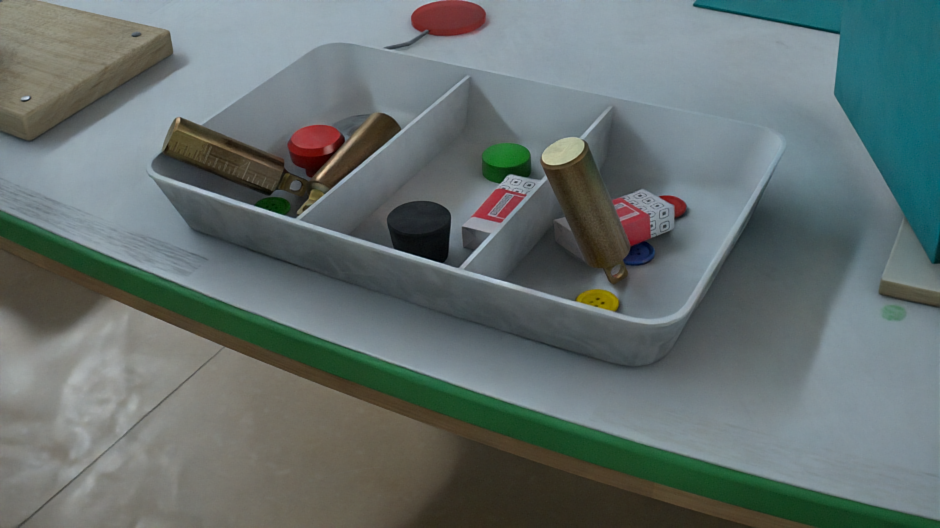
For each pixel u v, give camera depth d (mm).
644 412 516
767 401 515
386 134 703
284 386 1337
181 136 657
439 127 729
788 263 613
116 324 1450
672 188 683
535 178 702
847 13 714
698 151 684
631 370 544
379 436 1254
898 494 450
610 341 533
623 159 708
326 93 795
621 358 539
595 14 927
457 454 1223
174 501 1161
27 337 1423
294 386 1337
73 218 687
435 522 1130
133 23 904
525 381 542
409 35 908
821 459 476
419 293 587
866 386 517
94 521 1128
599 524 1115
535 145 734
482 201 682
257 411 1297
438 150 733
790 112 765
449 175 710
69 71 829
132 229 675
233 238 649
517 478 1184
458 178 706
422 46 888
